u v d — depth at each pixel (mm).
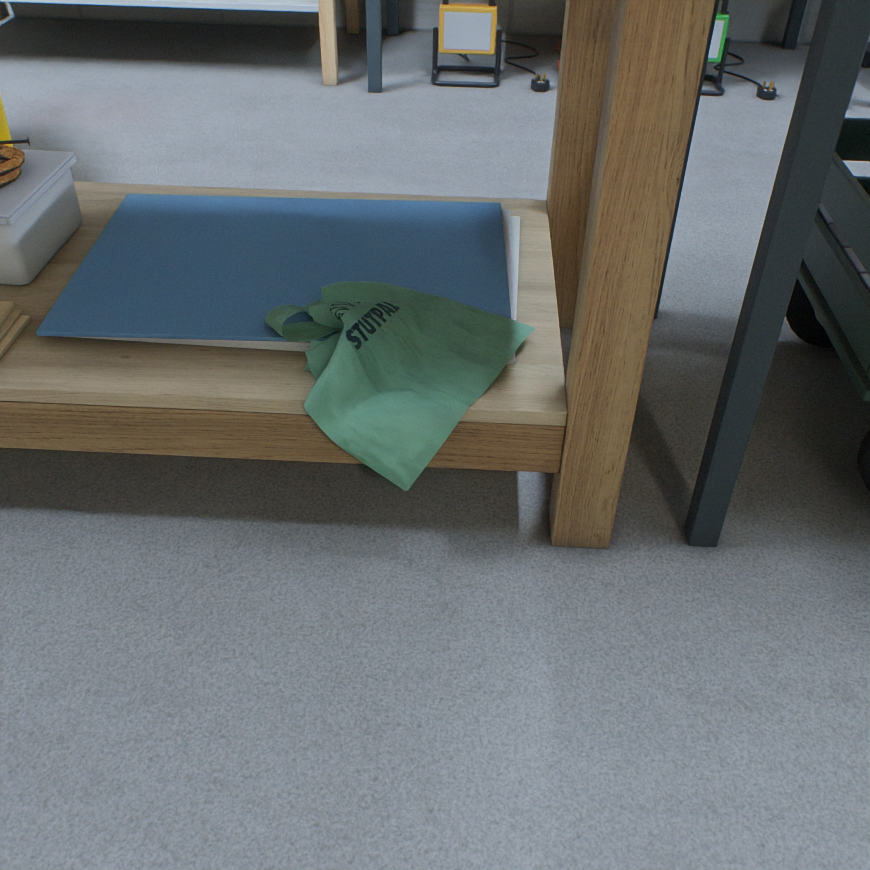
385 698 960
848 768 907
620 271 899
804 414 1365
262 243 1285
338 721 938
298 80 2521
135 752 905
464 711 950
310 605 1057
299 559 1114
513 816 861
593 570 1109
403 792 878
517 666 996
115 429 1067
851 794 885
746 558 1130
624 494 1218
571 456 1047
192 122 2255
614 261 892
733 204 1942
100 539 1133
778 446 1304
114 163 2047
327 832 845
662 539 1153
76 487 1207
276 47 2758
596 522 1110
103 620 1034
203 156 2089
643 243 879
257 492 1206
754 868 827
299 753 908
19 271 1198
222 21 2943
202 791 874
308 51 2732
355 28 2880
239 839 838
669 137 814
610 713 951
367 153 2122
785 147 854
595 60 1270
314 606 1056
